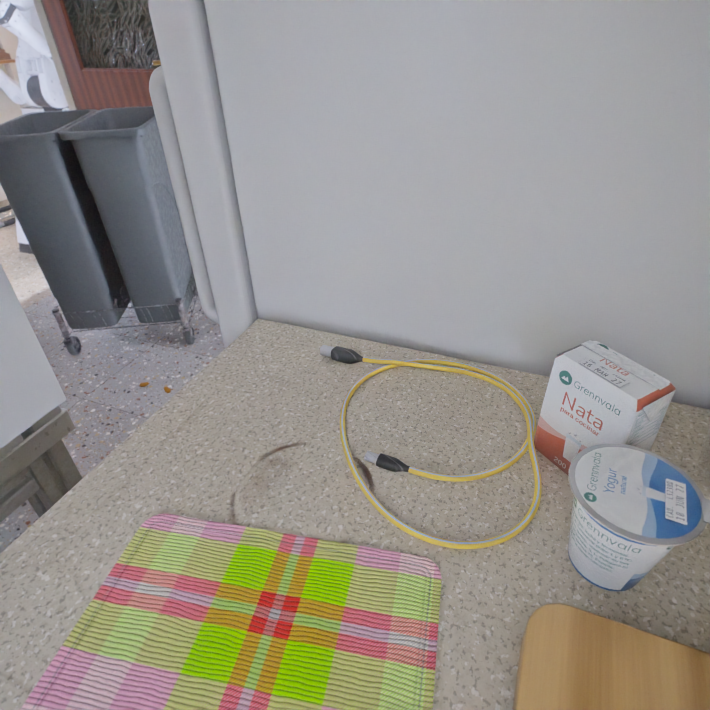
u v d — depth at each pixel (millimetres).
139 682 248
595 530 255
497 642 262
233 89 444
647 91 332
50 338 2219
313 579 291
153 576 295
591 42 329
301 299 548
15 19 2283
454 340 500
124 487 355
